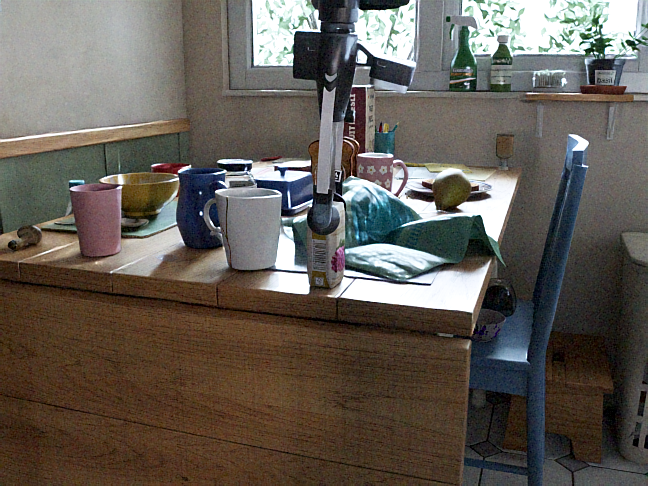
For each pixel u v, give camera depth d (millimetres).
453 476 735
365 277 834
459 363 701
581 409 1697
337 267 794
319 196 744
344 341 740
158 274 855
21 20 1523
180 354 819
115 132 1842
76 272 884
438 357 707
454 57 1935
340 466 781
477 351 1333
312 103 2113
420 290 790
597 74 1731
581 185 1177
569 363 1776
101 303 842
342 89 715
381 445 755
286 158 2075
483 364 1306
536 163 1930
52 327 880
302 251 960
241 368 794
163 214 1214
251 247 847
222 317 788
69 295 866
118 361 855
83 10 1726
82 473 928
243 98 2188
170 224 1130
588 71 1757
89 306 850
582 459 1728
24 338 902
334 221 761
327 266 787
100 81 1819
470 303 743
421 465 745
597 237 1922
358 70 2086
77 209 921
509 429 1776
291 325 761
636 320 1626
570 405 1705
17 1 1506
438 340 717
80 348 872
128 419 874
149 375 844
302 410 780
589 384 1652
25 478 971
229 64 2221
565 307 2000
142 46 1993
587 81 1779
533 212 1966
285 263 897
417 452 742
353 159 1504
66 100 1695
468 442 1827
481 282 821
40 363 903
